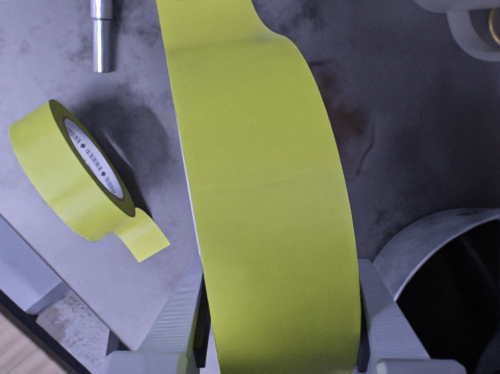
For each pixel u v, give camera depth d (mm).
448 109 447
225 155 98
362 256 463
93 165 383
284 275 98
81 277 418
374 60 424
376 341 102
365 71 425
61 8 371
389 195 454
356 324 104
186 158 97
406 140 446
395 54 426
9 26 367
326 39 412
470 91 447
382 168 447
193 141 99
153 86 395
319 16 407
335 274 99
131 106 395
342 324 104
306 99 104
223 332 99
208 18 156
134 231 415
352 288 101
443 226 403
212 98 104
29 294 1046
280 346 103
